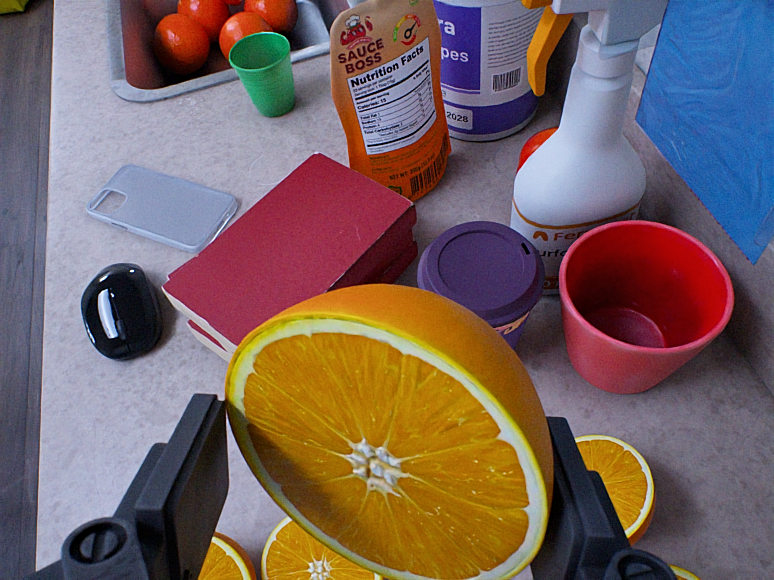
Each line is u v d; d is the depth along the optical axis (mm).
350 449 138
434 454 127
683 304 449
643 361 391
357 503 147
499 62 549
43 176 2004
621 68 352
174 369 519
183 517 121
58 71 781
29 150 2085
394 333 115
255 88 648
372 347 119
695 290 432
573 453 137
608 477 391
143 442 485
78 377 525
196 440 133
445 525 137
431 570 147
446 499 132
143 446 483
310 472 149
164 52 928
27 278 1767
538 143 520
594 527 117
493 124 608
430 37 501
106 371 525
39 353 1617
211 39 998
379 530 148
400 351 117
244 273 469
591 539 116
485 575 139
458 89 579
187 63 941
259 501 449
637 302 487
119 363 528
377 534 149
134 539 110
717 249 462
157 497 116
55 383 524
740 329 464
